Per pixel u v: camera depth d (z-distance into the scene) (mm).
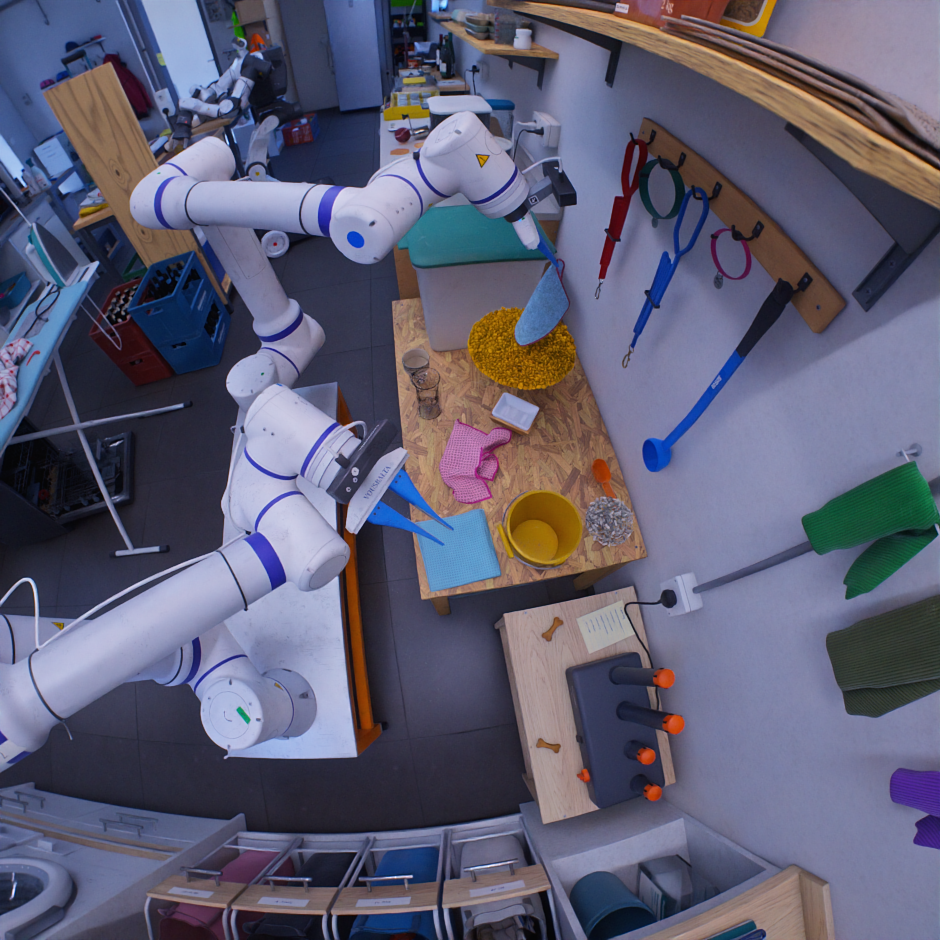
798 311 413
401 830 1047
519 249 928
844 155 119
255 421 528
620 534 937
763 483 564
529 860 987
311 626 1008
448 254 907
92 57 2331
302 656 971
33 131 2680
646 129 594
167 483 1620
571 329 1300
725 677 681
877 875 259
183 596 403
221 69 3165
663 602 810
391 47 3327
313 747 868
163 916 523
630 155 646
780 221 409
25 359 829
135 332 1547
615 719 840
